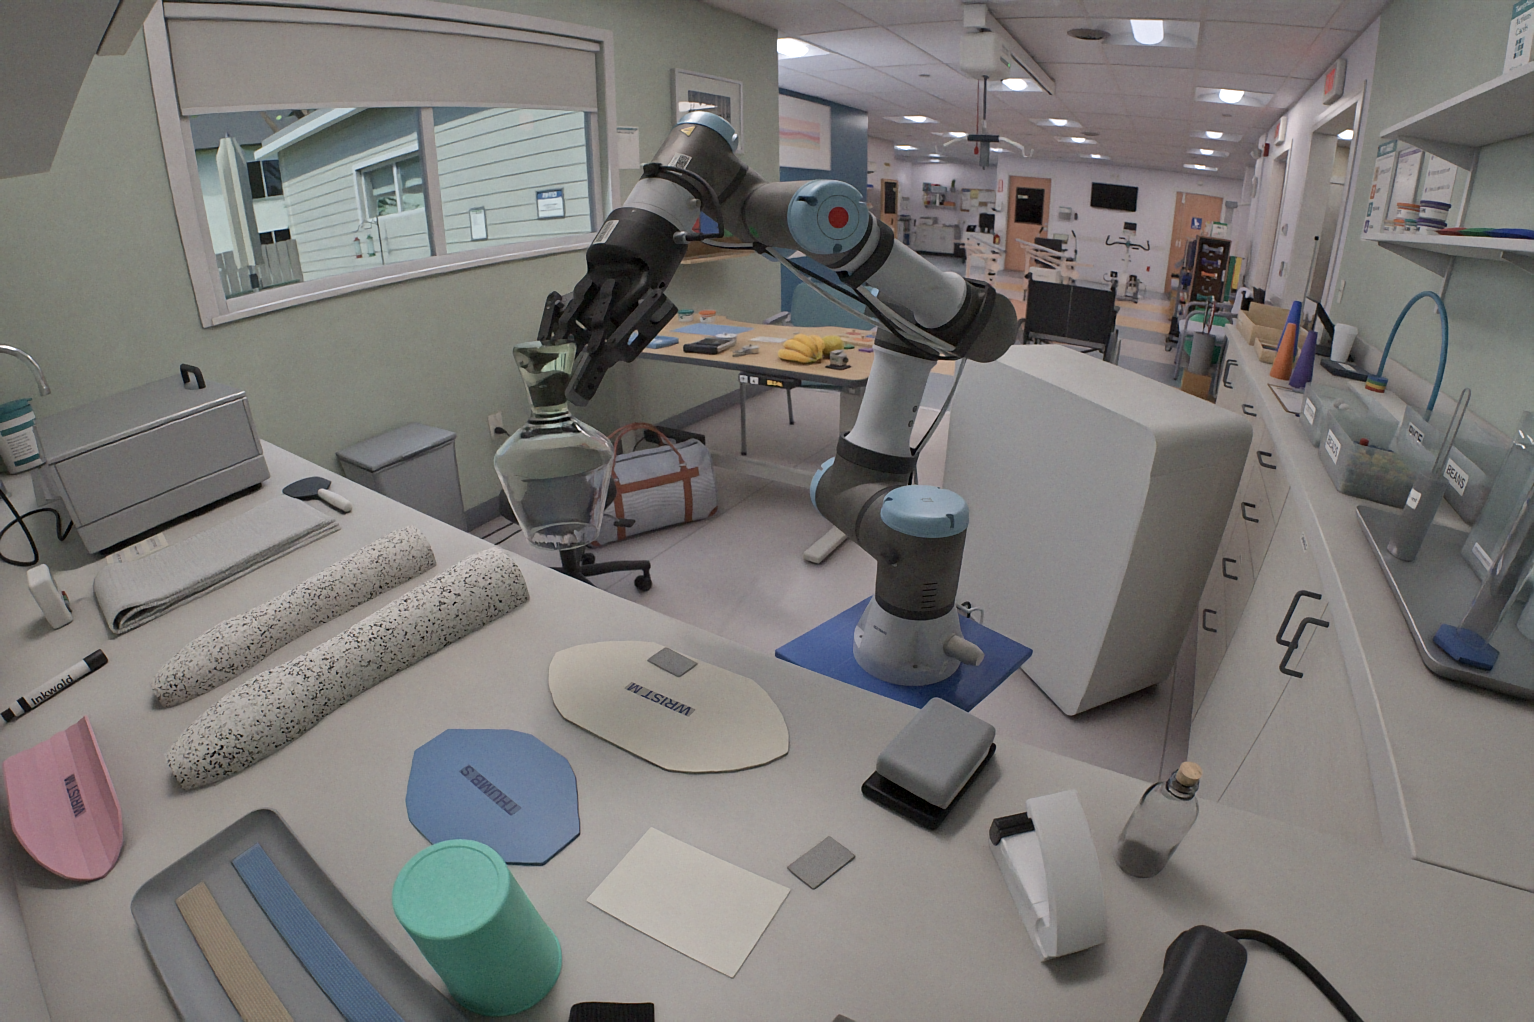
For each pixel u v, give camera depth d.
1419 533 0.696
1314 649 0.789
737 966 0.343
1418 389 1.428
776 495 2.994
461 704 0.551
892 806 0.449
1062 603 1.658
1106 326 3.672
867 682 0.726
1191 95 4.107
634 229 0.494
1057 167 11.347
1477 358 1.137
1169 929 0.339
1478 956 0.269
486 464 2.719
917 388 0.719
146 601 0.633
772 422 3.887
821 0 2.859
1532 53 0.624
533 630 0.653
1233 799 0.925
